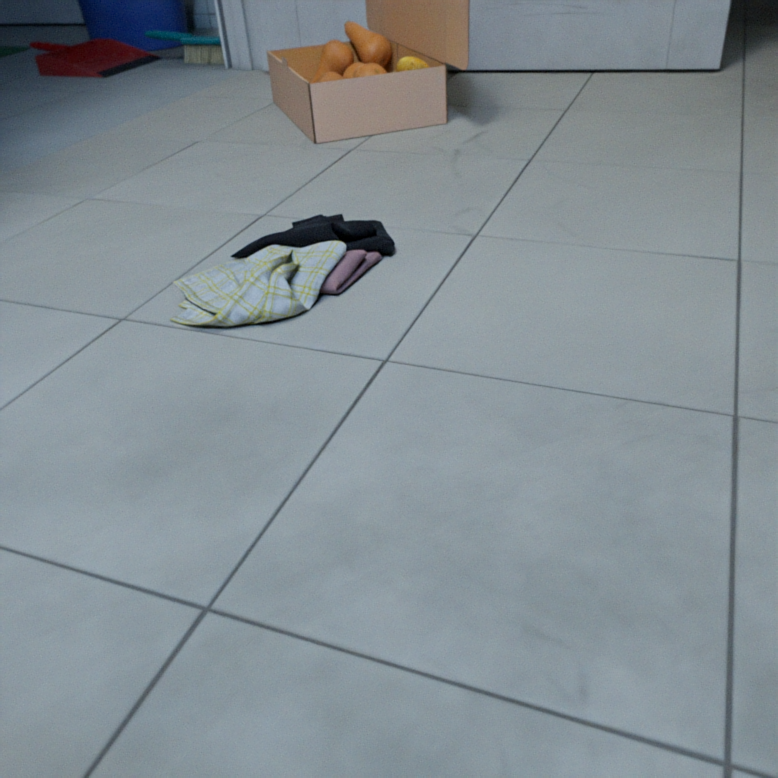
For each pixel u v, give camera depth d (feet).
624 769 1.218
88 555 1.685
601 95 4.829
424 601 1.525
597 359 2.242
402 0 4.707
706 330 2.345
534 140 4.101
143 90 5.736
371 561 1.623
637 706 1.309
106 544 1.711
